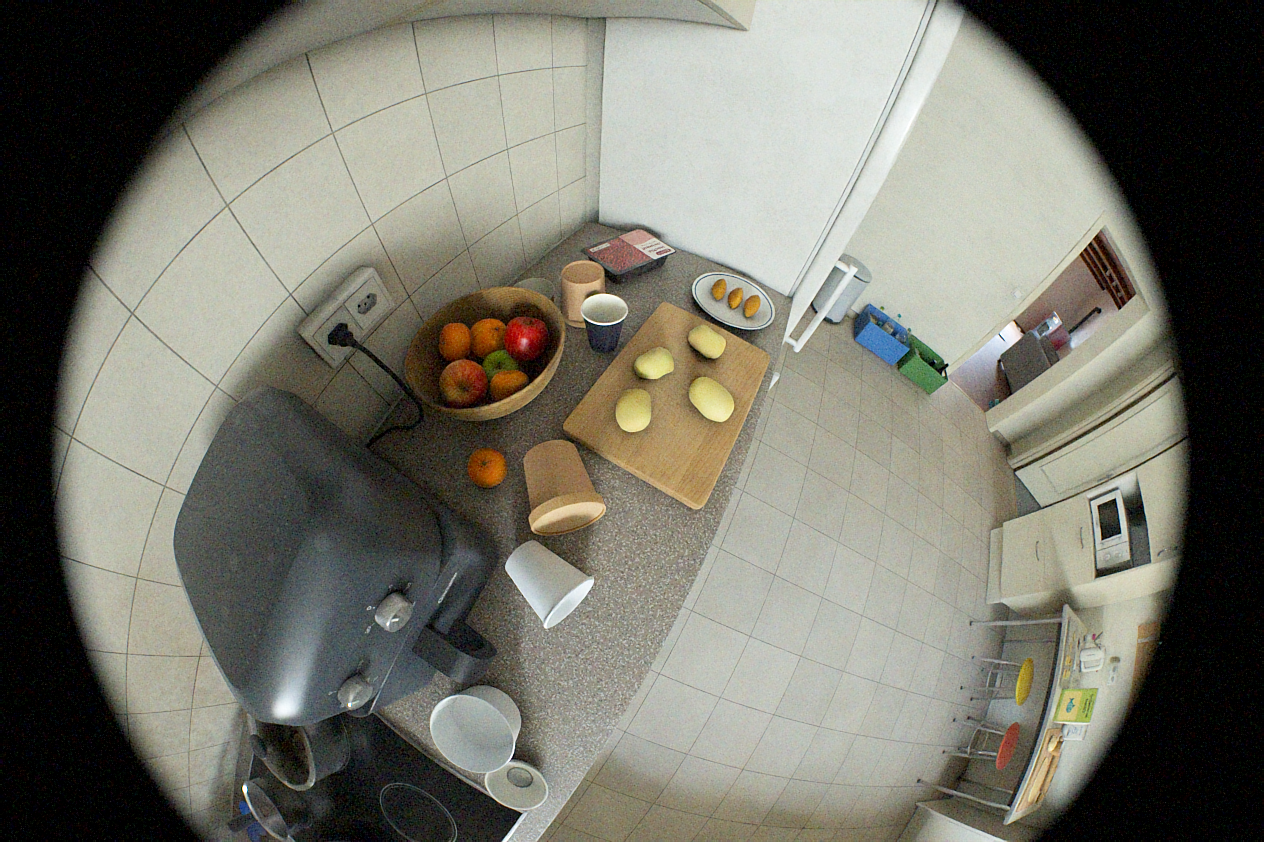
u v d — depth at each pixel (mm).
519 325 450
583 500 377
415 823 236
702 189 566
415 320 469
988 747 678
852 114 264
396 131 219
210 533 126
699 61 296
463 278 519
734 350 577
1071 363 834
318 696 131
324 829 169
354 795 232
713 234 660
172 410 129
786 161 419
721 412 481
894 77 154
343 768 253
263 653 106
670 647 1176
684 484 470
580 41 288
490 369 476
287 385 290
